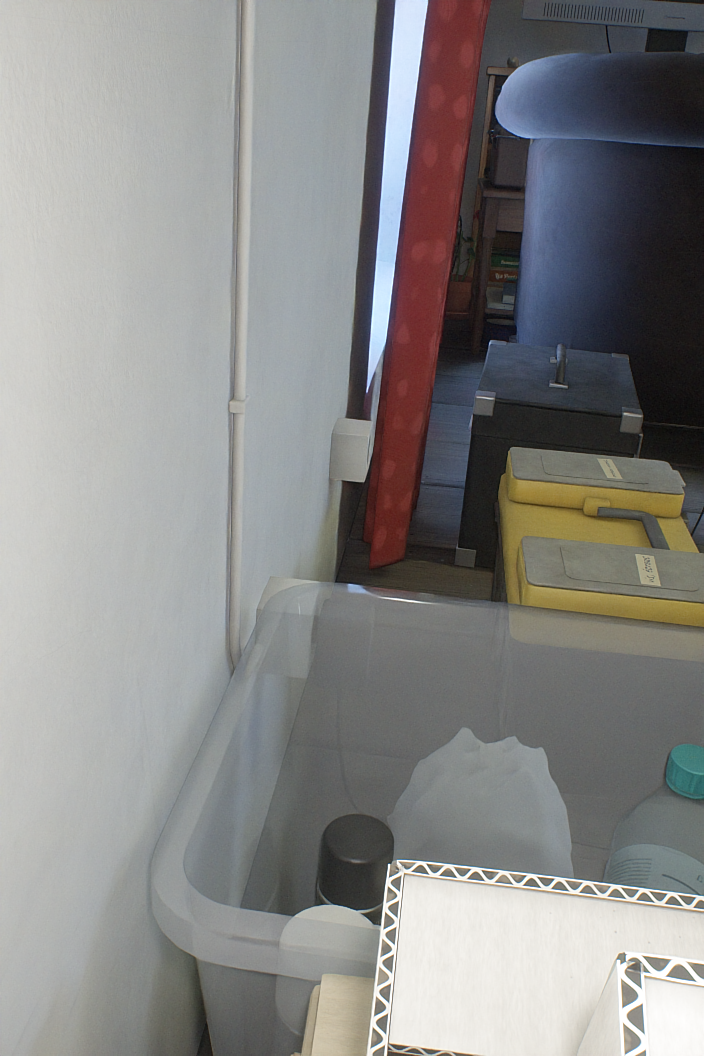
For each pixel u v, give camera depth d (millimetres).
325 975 434
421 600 1486
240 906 940
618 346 1963
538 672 1031
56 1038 437
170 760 591
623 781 1084
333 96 959
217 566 664
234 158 588
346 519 1605
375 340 2062
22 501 339
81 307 374
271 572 895
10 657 343
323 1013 415
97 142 372
